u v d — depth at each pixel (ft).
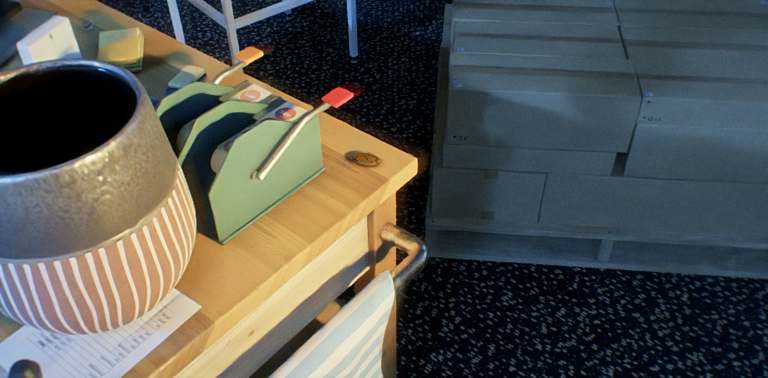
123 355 2.191
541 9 5.849
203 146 2.545
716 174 5.234
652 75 5.077
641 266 5.806
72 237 1.846
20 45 3.070
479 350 5.290
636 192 5.414
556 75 5.095
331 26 9.072
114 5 9.649
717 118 4.920
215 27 9.121
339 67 8.325
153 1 9.713
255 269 2.449
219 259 2.488
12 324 2.292
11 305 1.983
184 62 3.492
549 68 5.173
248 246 2.533
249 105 2.643
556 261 5.876
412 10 9.349
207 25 9.166
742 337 5.325
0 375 2.146
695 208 5.455
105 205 1.857
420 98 7.804
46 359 2.186
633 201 5.477
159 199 2.013
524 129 5.162
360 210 2.699
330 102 2.608
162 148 2.037
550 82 5.034
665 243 5.980
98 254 1.907
